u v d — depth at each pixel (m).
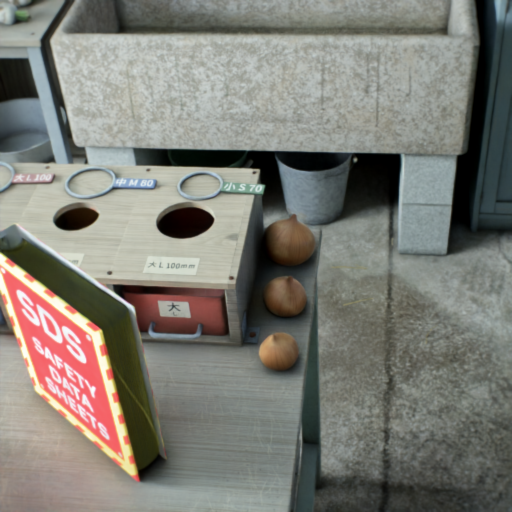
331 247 2.800
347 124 2.428
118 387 1.133
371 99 2.366
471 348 2.440
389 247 2.782
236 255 1.388
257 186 1.513
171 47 2.338
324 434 2.250
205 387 1.372
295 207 2.853
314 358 1.818
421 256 2.741
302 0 2.729
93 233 1.451
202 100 2.435
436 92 2.327
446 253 2.729
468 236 2.800
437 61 2.267
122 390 1.137
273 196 3.020
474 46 2.230
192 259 1.386
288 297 1.440
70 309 1.077
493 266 2.687
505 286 2.618
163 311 1.414
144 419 1.203
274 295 1.442
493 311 2.543
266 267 1.576
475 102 2.820
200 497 1.222
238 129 2.484
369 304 2.595
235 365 1.403
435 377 2.369
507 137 2.575
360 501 2.095
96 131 2.551
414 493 2.103
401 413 2.285
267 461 1.261
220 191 1.514
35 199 1.532
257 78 2.367
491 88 2.465
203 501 1.217
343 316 2.564
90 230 1.458
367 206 2.946
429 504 2.078
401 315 2.553
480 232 2.811
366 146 2.467
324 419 2.286
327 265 2.735
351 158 2.815
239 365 1.403
